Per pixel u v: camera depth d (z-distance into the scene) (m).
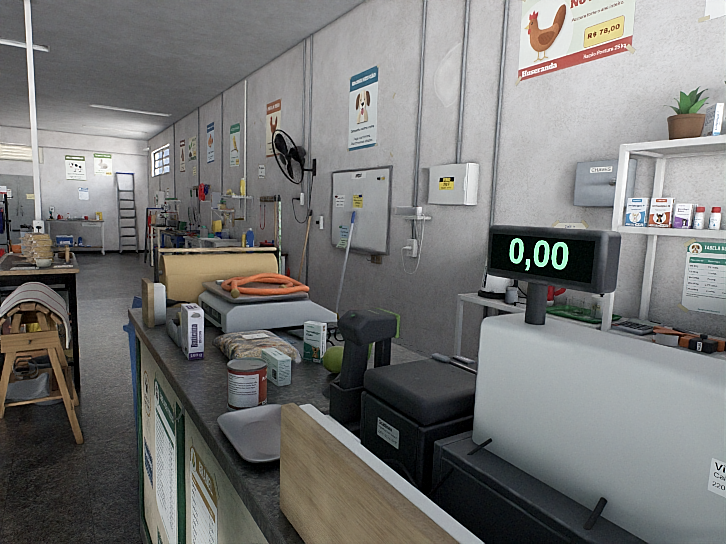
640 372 0.396
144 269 9.571
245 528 0.741
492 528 0.487
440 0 3.008
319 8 3.889
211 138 7.460
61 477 2.285
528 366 0.490
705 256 1.832
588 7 2.187
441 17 3.006
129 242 12.589
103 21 4.339
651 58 1.968
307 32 4.427
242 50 5.003
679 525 0.375
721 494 0.349
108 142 11.950
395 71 3.428
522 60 2.503
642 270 2.032
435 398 0.601
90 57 5.440
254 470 0.675
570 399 0.451
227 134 6.775
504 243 0.535
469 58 2.820
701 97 1.823
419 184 3.252
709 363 0.395
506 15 2.560
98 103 7.974
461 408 0.620
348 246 3.910
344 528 0.452
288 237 5.130
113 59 5.484
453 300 3.016
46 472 2.323
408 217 3.174
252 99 5.880
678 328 1.771
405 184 3.382
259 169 5.770
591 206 2.198
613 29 2.094
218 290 1.448
